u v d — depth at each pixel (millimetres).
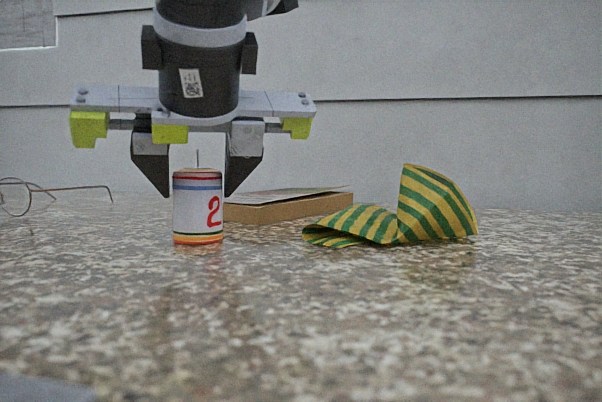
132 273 309
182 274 307
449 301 259
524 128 657
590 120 634
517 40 649
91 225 481
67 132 878
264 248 383
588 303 257
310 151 747
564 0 630
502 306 252
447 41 674
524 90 649
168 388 166
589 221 529
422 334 214
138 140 341
